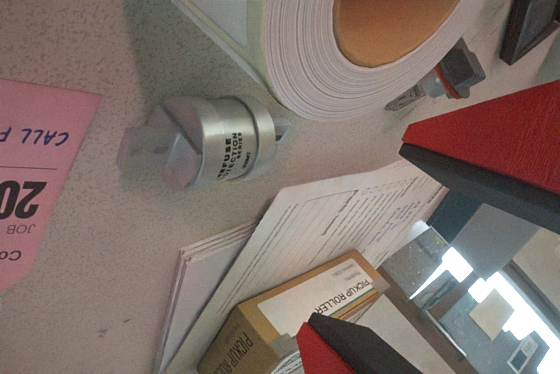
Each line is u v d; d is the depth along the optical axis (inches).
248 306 11.55
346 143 9.94
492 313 86.12
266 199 9.34
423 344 76.08
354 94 3.40
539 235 105.09
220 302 10.59
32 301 6.37
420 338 76.82
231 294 10.70
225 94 6.22
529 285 92.86
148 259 7.94
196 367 13.67
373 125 10.20
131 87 5.00
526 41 11.94
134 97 5.14
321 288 13.24
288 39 2.46
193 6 2.90
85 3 3.79
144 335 10.23
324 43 2.70
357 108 3.59
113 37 4.32
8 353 6.81
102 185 5.81
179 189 5.38
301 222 10.38
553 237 106.24
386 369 2.15
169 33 4.80
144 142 4.81
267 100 6.96
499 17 10.64
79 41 4.06
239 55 2.74
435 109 12.19
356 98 3.46
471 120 2.15
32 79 3.95
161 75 5.18
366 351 2.31
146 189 6.53
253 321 11.25
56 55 3.97
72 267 6.55
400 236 19.01
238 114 5.49
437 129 2.33
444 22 3.51
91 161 5.36
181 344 11.26
